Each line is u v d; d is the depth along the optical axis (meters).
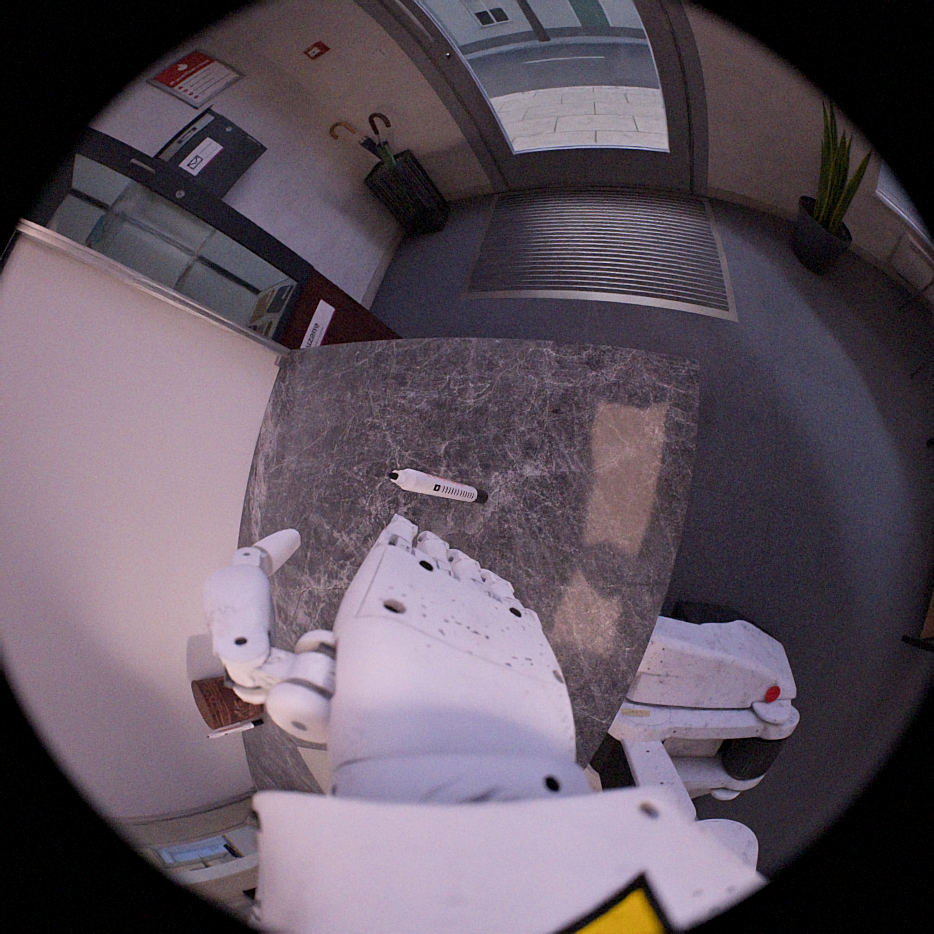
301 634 0.431
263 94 0.455
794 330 0.712
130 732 0.193
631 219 1.053
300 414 0.512
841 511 0.562
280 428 0.533
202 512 0.468
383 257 1.541
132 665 0.274
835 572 0.534
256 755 0.466
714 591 0.753
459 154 1.158
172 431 0.393
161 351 0.339
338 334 0.994
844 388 0.588
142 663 0.299
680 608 0.703
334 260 1.282
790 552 0.651
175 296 0.322
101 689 0.174
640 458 0.290
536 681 0.076
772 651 0.464
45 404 0.139
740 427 0.799
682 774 0.355
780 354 0.743
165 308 0.320
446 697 0.055
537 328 1.153
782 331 0.739
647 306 0.988
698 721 0.387
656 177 0.954
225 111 0.383
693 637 0.516
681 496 0.267
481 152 1.114
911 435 0.338
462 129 0.969
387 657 0.058
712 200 0.887
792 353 0.717
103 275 0.180
